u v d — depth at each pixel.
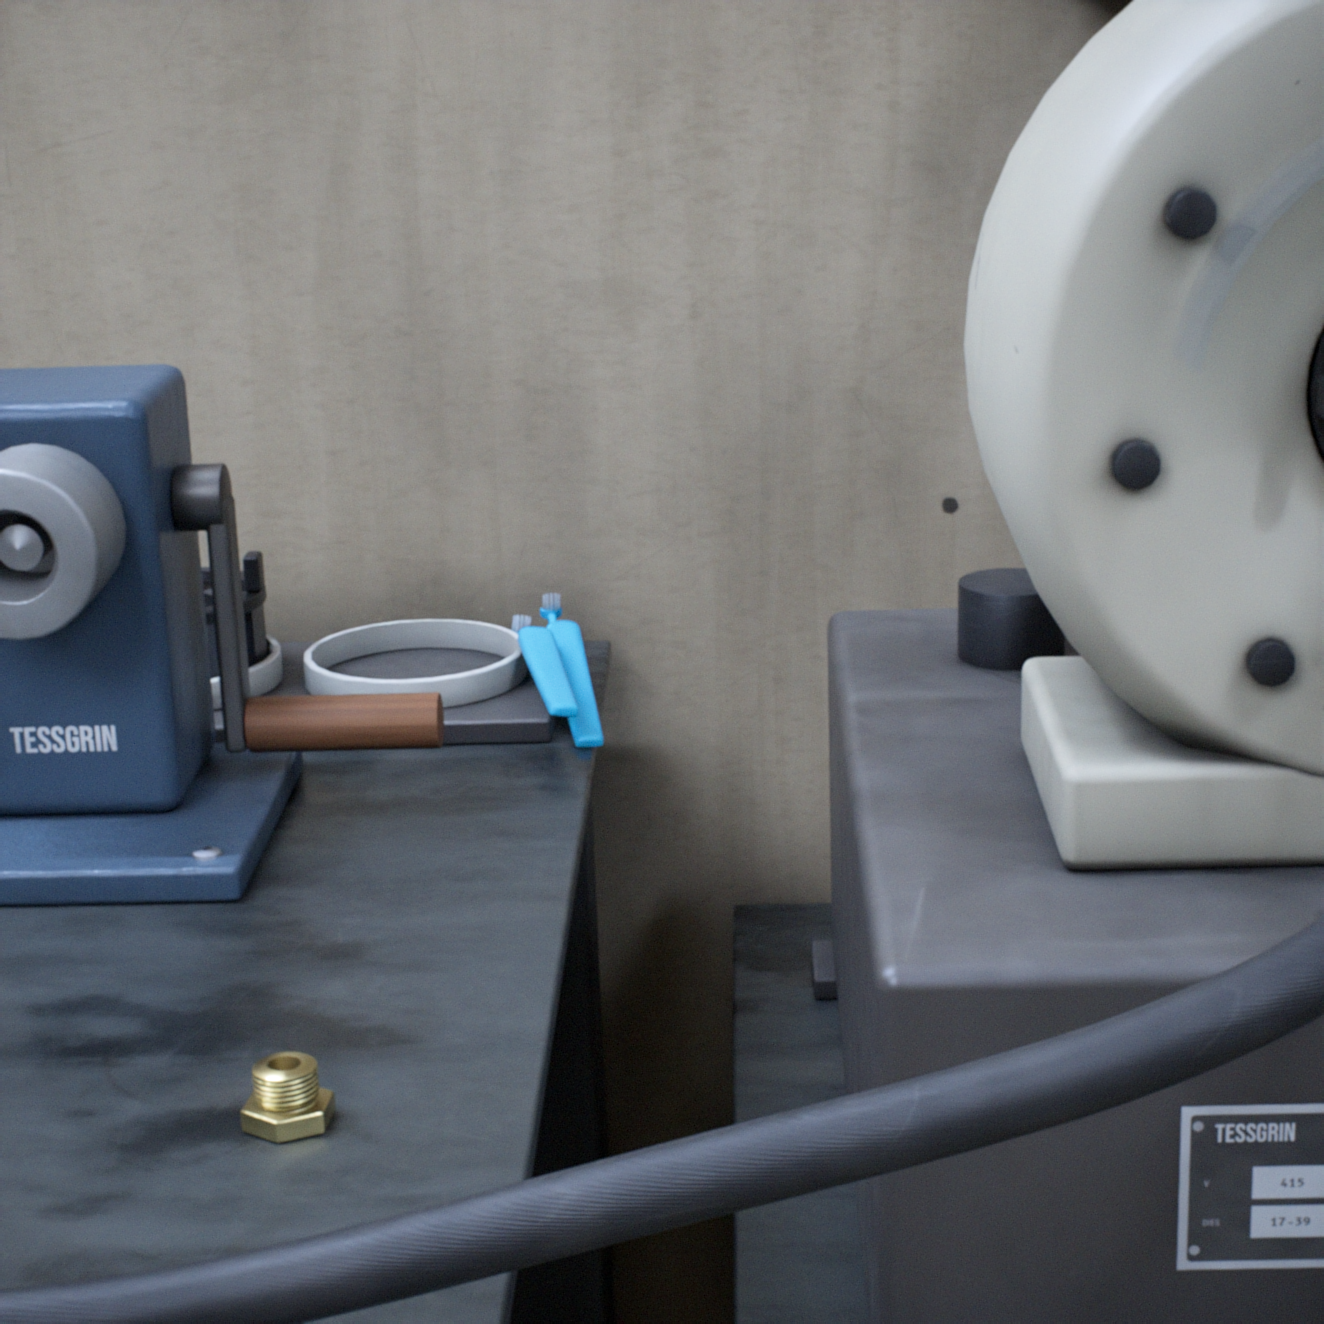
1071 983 0.839
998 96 1.290
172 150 1.309
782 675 1.381
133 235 1.322
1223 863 0.911
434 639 1.312
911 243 1.312
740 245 1.315
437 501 1.358
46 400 1.034
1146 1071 0.662
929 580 1.363
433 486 1.356
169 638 1.064
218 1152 0.820
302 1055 0.838
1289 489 0.875
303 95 1.299
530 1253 0.673
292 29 1.290
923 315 1.323
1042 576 0.897
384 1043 0.894
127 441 1.031
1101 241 0.847
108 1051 0.895
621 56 1.289
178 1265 0.694
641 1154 0.674
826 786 1.398
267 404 1.345
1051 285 0.854
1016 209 0.886
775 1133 0.666
